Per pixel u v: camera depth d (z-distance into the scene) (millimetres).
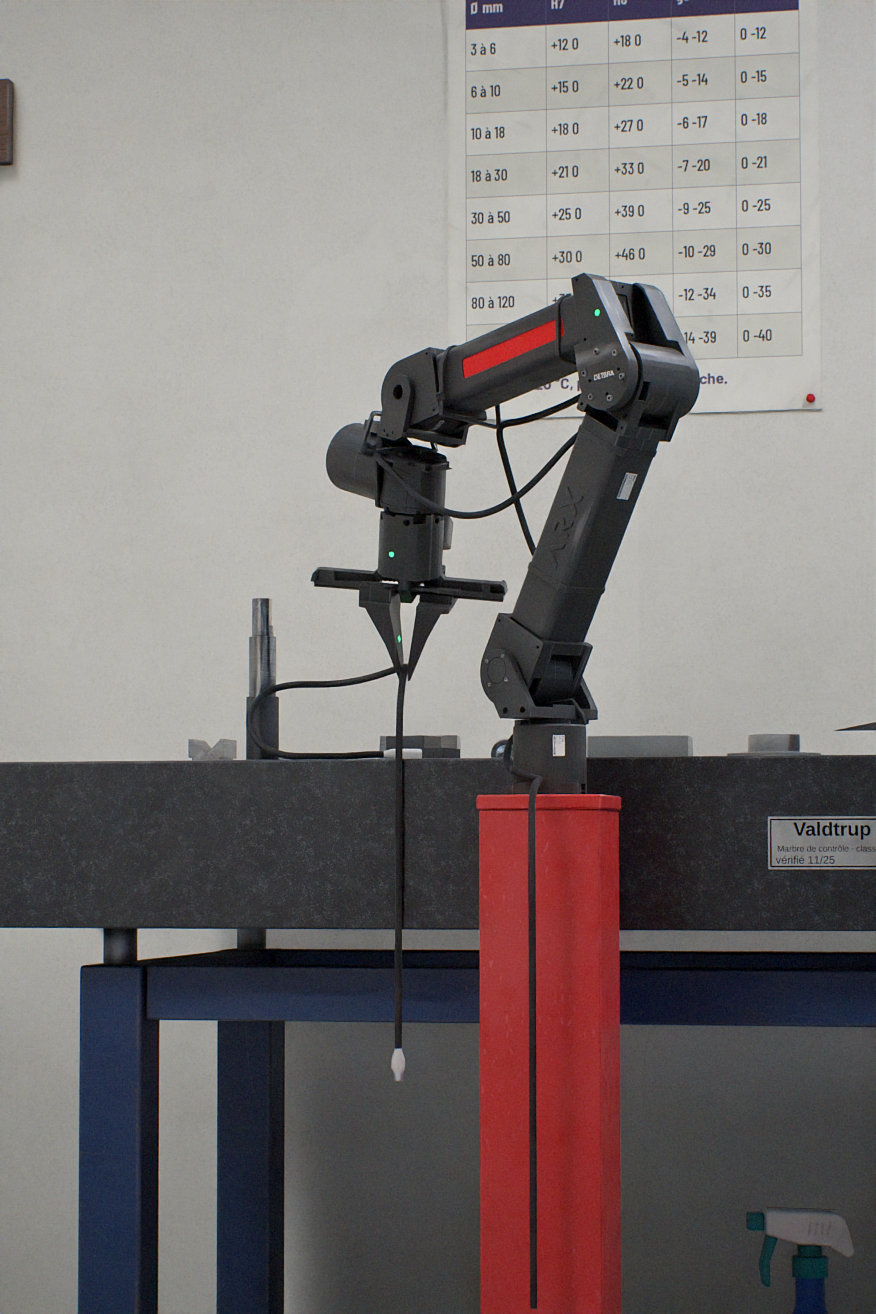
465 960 3170
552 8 3420
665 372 2441
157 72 3516
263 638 2765
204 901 2694
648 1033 3319
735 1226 3285
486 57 3432
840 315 3330
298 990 2743
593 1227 2434
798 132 3351
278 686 2761
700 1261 3291
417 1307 3352
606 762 2627
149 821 2710
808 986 2647
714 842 2603
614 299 2454
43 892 2726
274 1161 3203
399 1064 2641
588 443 2466
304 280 3461
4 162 3528
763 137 3359
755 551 3331
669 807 2613
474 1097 3355
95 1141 2762
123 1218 2752
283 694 3433
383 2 3464
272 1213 3192
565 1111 2446
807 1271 2758
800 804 2590
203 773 2703
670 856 2610
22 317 3530
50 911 2724
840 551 3312
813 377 3329
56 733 3486
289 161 3475
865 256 3329
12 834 2736
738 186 3361
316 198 3465
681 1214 3298
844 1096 3271
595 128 3400
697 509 3348
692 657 3338
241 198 3484
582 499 2468
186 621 3462
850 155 3340
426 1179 3360
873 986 2636
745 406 3342
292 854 2680
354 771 2674
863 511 3310
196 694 3454
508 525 3392
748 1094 3292
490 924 2470
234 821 2694
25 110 3547
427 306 3429
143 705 3466
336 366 3446
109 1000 2769
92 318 3512
